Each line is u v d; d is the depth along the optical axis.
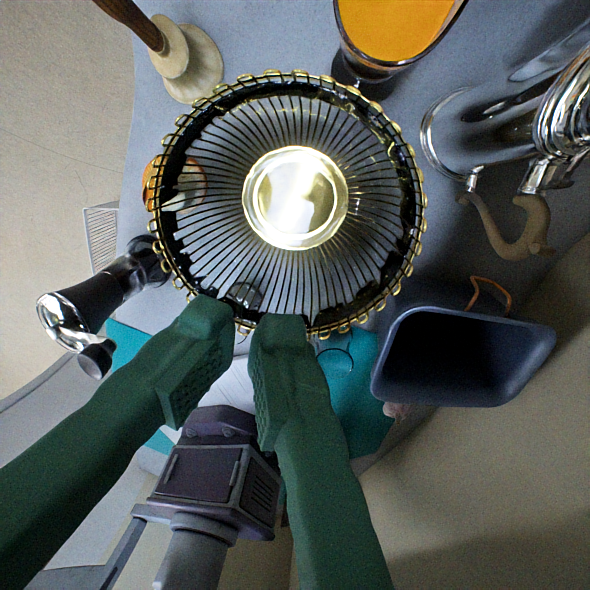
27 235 1.404
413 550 0.366
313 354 0.095
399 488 0.481
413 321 0.391
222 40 0.236
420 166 0.288
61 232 1.368
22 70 0.983
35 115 1.054
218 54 0.238
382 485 0.542
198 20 0.230
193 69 0.223
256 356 0.091
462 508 0.322
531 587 0.248
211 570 0.312
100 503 0.715
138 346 0.486
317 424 0.070
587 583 0.225
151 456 0.759
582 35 0.124
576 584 0.229
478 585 0.281
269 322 0.089
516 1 0.209
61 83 0.979
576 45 0.124
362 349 0.428
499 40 0.217
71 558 0.629
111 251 1.315
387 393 0.293
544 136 0.129
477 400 0.287
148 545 0.678
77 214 1.298
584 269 0.284
